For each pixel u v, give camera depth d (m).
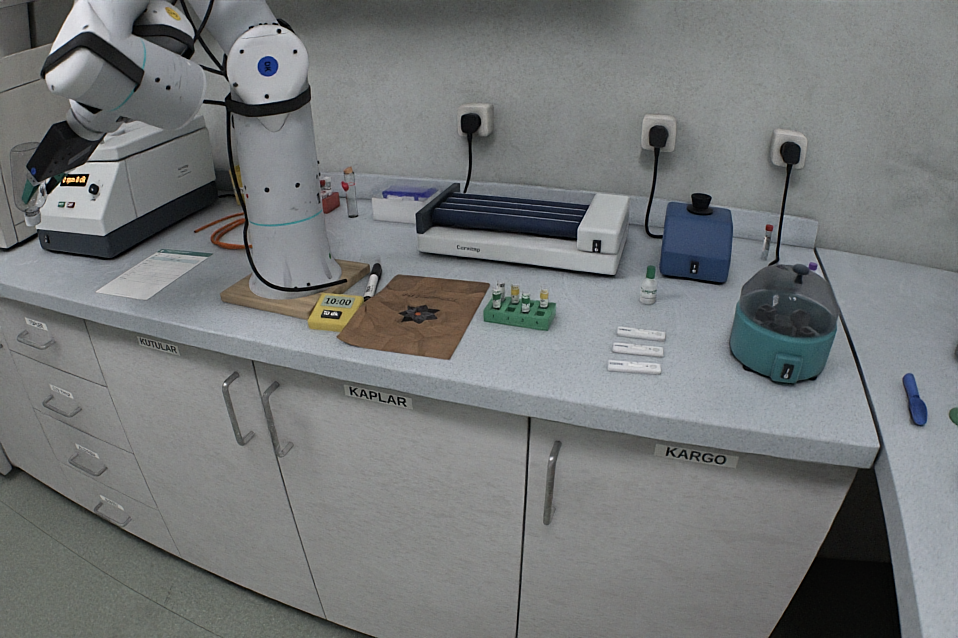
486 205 1.161
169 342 1.021
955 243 1.022
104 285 1.089
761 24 1.001
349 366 0.845
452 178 1.384
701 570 0.843
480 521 0.949
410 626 1.190
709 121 1.129
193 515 1.297
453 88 1.282
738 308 0.792
